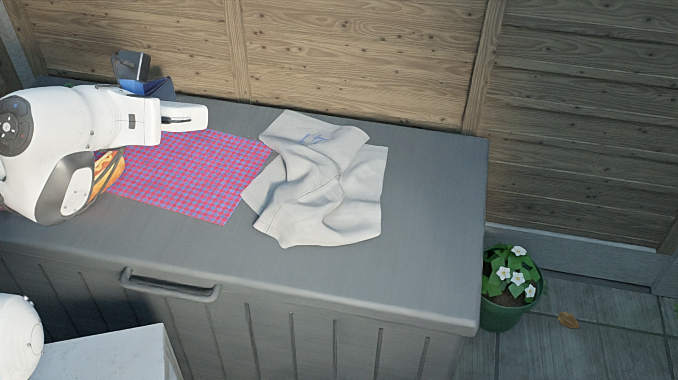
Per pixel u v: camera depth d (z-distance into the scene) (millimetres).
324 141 1359
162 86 1375
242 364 1388
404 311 1083
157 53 1576
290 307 1172
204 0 1439
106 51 1614
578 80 1387
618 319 1726
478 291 1113
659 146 1470
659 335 1695
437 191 1285
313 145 1347
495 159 1603
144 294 1252
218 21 1470
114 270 1181
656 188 1555
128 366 963
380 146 1375
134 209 1239
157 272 1152
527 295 1540
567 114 1459
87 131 762
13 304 606
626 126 1449
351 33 1421
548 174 1596
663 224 1641
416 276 1132
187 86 1641
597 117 1447
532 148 1552
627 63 1333
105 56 1627
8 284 1344
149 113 812
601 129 1469
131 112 813
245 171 1316
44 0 1530
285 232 1168
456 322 1071
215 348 1353
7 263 1278
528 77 1408
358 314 1113
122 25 1541
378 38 1416
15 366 590
